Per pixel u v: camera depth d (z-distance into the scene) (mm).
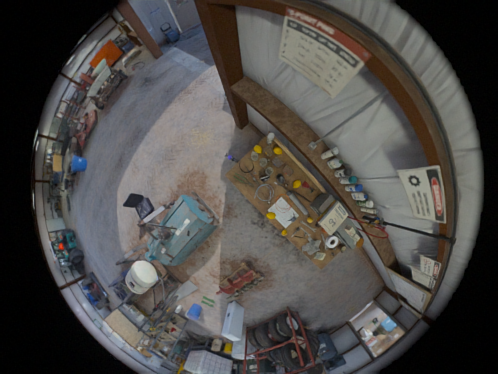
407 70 110
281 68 759
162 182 2396
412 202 394
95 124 2412
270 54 691
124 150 2421
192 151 2414
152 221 2369
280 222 1482
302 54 386
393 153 539
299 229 1463
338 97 628
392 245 1120
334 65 332
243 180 1497
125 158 2414
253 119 2111
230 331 1402
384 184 771
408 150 421
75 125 2331
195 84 2466
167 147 2418
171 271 2332
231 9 378
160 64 2509
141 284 1455
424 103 171
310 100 851
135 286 1428
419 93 172
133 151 2418
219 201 2386
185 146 2418
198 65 2489
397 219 797
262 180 1409
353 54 234
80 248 2279
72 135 1851
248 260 2351
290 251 2357
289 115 1196
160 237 1655
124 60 2203
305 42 320
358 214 1167
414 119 207
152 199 2384
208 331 2257
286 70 750
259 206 1489
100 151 2425
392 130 456
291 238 1477
